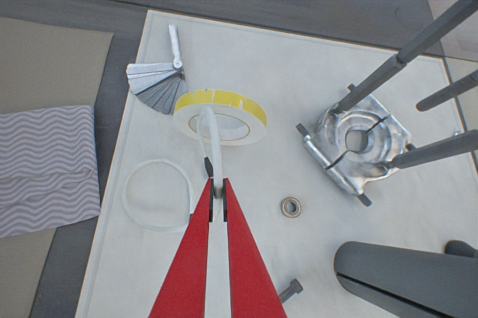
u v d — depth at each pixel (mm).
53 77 323
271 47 403
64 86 322
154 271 267
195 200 300
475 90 451
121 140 310
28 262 251
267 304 73
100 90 329
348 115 357
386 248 244
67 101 315
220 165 133
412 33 476
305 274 292
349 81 406
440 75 447
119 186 291
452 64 465
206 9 410
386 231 327
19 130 284
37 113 289
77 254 261
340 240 313
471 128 417
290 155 342
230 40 394
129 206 285
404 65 237
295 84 386
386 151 343
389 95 410
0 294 239
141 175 299
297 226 310
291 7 445
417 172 367
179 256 89
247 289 78
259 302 74
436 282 172
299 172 335
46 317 239
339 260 291
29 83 315
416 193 355
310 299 283
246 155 331
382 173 325
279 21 428
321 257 301
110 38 358
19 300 240
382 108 361
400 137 350
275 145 343
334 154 321
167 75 340
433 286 172
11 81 312
